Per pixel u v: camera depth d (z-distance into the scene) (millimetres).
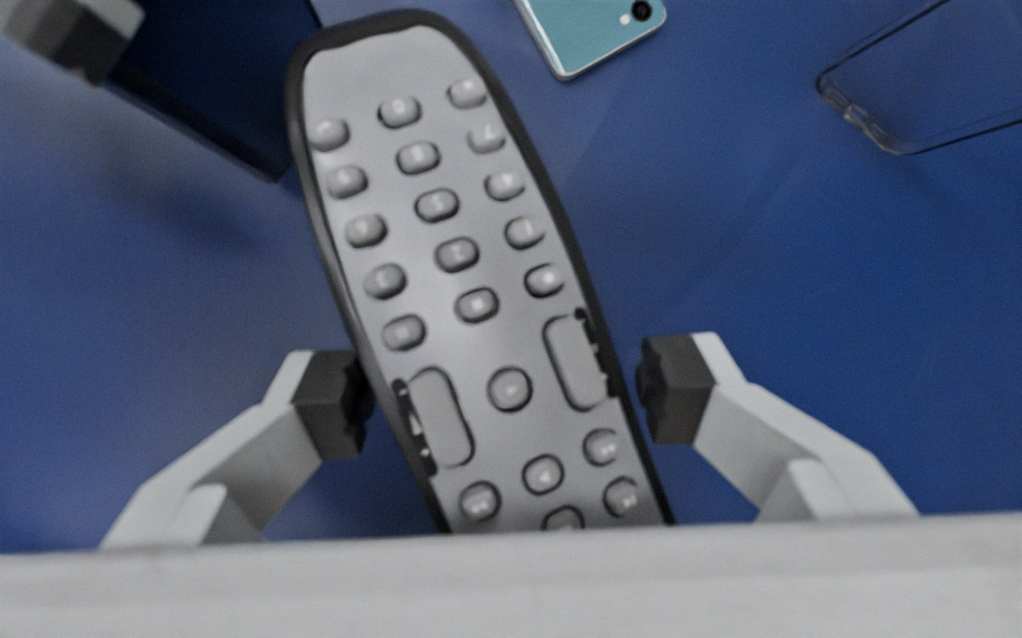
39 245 218
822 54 256
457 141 95
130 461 229
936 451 283
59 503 227
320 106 94
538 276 89
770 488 79
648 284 253
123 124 218
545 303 92
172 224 223
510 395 86
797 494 64
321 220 89
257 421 79
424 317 88
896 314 273
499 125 93
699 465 264
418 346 88
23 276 218
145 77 125
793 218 261
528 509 86
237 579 50
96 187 219
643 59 245
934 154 269
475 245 91
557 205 96
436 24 98
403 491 245
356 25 97
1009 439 290
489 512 83
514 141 99
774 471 77
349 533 243
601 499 88
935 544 50
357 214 91
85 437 226
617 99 244
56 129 215
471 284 89
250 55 154
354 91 94
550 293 96
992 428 287
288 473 86
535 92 239
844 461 67
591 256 248
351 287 90
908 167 267
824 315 267
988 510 291
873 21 259
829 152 261
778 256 261
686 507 265
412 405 87
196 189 223
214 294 227
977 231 276
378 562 51
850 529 52
